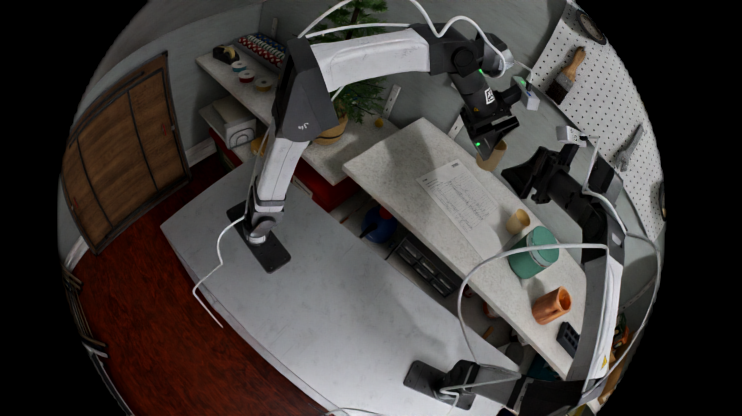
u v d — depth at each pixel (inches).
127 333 39.12
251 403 41.57
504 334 43.14
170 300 46.72
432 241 27.96
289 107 14.04
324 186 45.61
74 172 28.83
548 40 21.16
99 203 39.51
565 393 8.57
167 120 46.66
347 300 26.33
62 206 27.91
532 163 16.86
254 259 25.99
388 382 23.04
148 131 43.96
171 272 49.64
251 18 46.22
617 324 25.81
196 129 58.47
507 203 34.21
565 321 27.01
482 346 26.89
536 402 10.38
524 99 16.93
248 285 24.56
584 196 14.03
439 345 26.01
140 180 48.56
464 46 13.82
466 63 14.64
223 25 42.39
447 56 14.23
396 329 25.95
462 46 13.80
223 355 44.92
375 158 31.86
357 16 24.04
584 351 9.65
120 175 42.81
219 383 41.74
